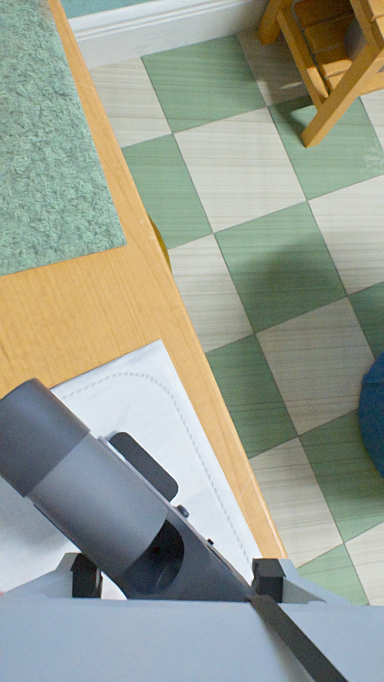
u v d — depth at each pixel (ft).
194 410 0.849
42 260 0.815
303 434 3.976
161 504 0.531
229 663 0.333
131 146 4.015
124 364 0.832
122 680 0.312
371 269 4.308
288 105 4.364
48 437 0.478
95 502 0.478
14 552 0.760
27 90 0.849
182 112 4.147
